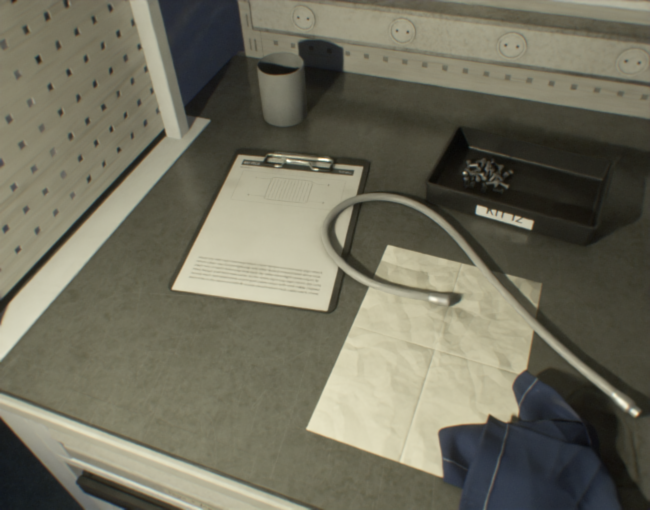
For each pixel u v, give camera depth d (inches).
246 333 28.49
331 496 22.85
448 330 28.15
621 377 26.02
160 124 39.12
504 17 37.11
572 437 23.45
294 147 38.89
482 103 41.69
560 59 37.22
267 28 43.27
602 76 37.10
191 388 26.48
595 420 24.63
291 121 40.31
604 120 39.69
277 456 24.10
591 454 22.90
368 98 42.71
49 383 26.93
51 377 27.16
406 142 38.81
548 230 31.85
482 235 32.53
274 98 38.98
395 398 25.73
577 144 37.96
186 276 31.03
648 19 35.54
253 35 46.34
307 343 27.95
